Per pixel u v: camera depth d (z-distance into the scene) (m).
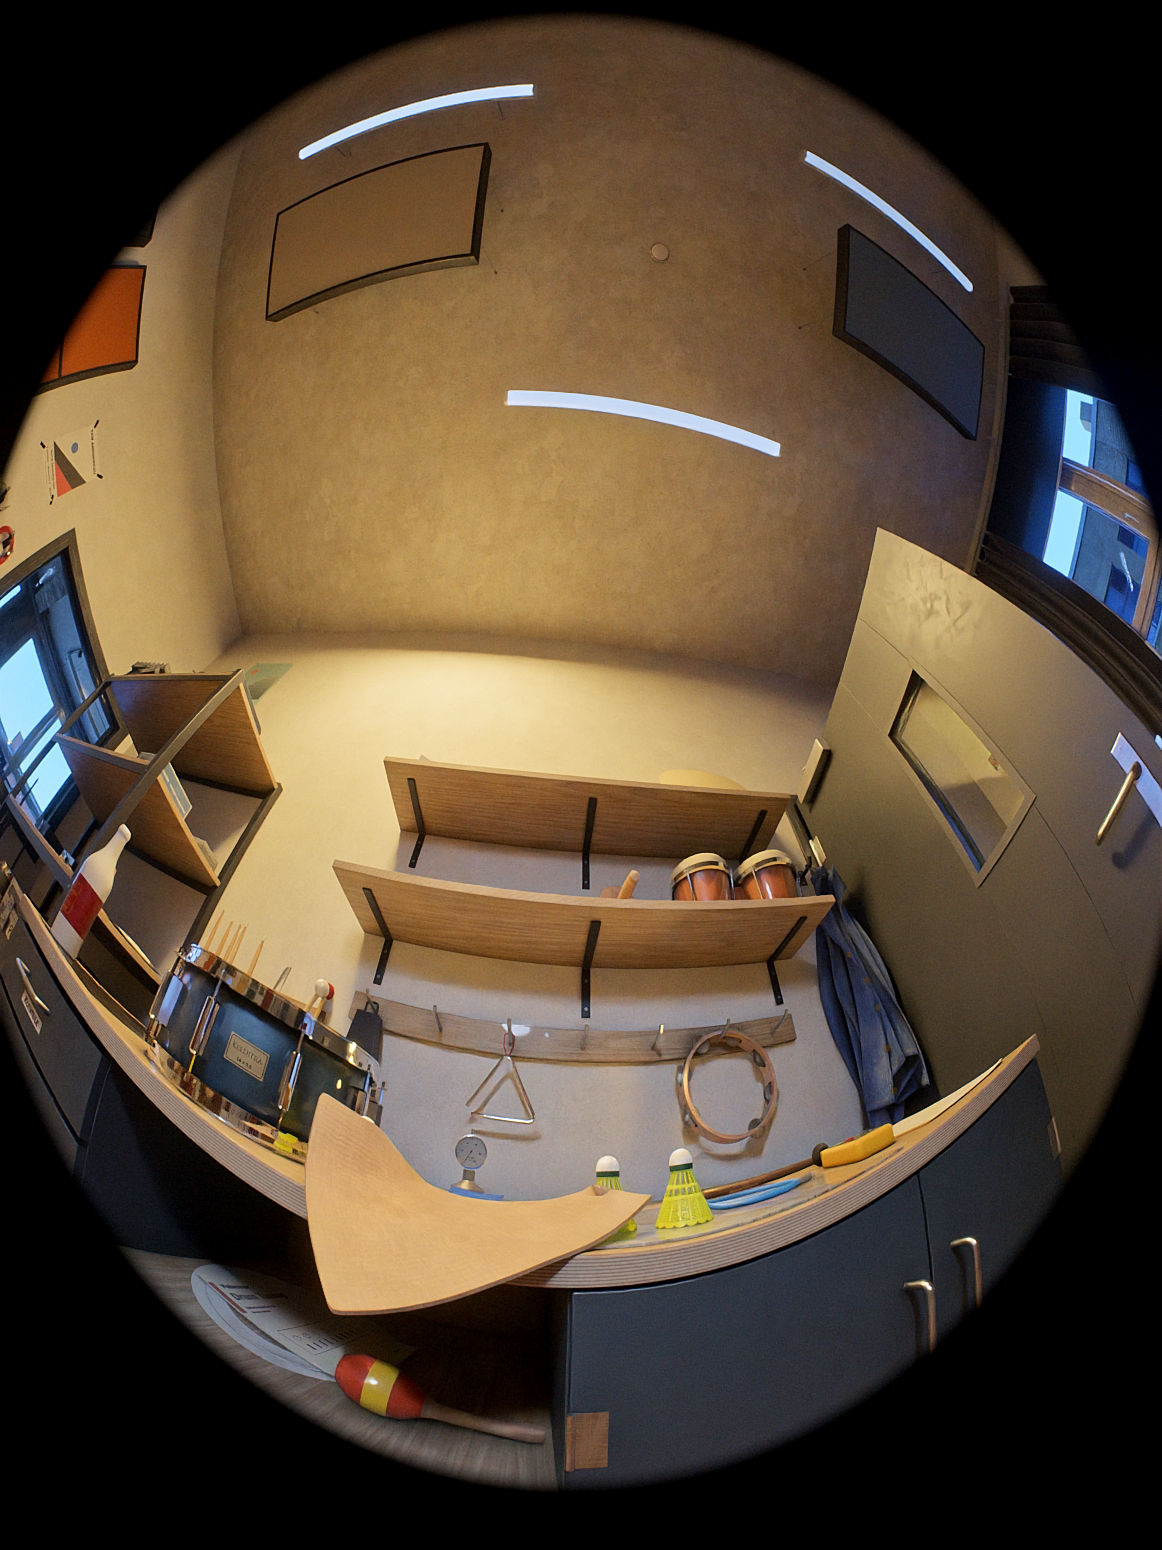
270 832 1.133
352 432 1.704
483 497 1.984
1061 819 0.302
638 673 2.230
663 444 1.802
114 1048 0.138
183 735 0.736
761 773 1.661
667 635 2.420
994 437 1.147
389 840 1.208
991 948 0.450
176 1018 0.240
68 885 0.294
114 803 0.735
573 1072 0.773
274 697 1.752
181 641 1.680
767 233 0.989
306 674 1.947
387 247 0.852
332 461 1.782
